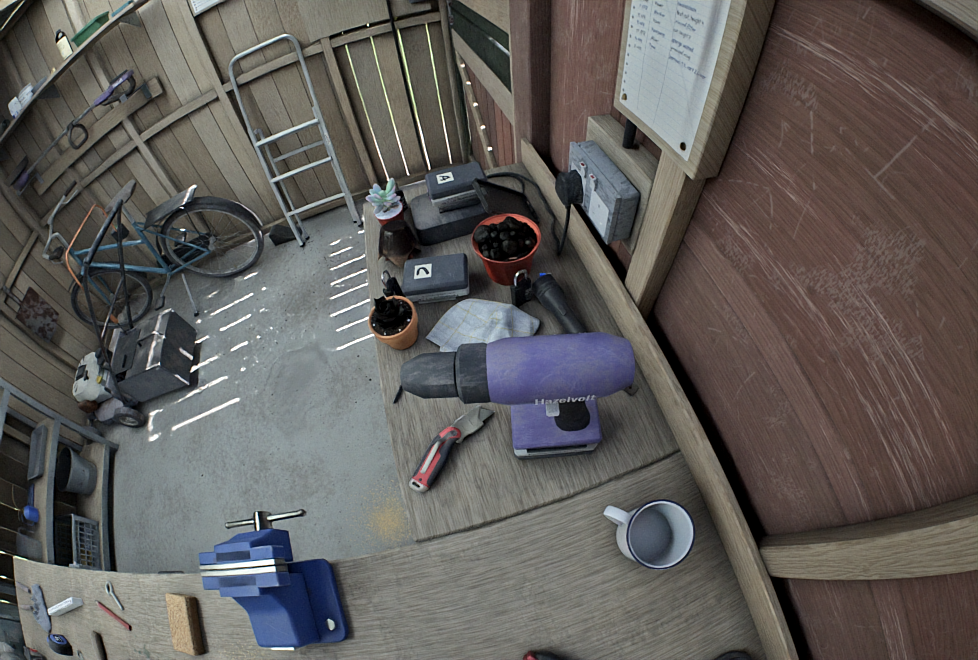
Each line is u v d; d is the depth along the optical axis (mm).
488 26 885
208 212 1780
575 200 543
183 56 1001
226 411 1461
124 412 1234
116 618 278
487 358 309
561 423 442
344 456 1372
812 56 182
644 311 596
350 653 357
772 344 348
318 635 354
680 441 505
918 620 143
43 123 620
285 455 1363
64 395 1136
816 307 276
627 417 543
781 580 374
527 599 411
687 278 477
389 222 677
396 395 564
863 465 241
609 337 319
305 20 1166
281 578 319
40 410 753
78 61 583
